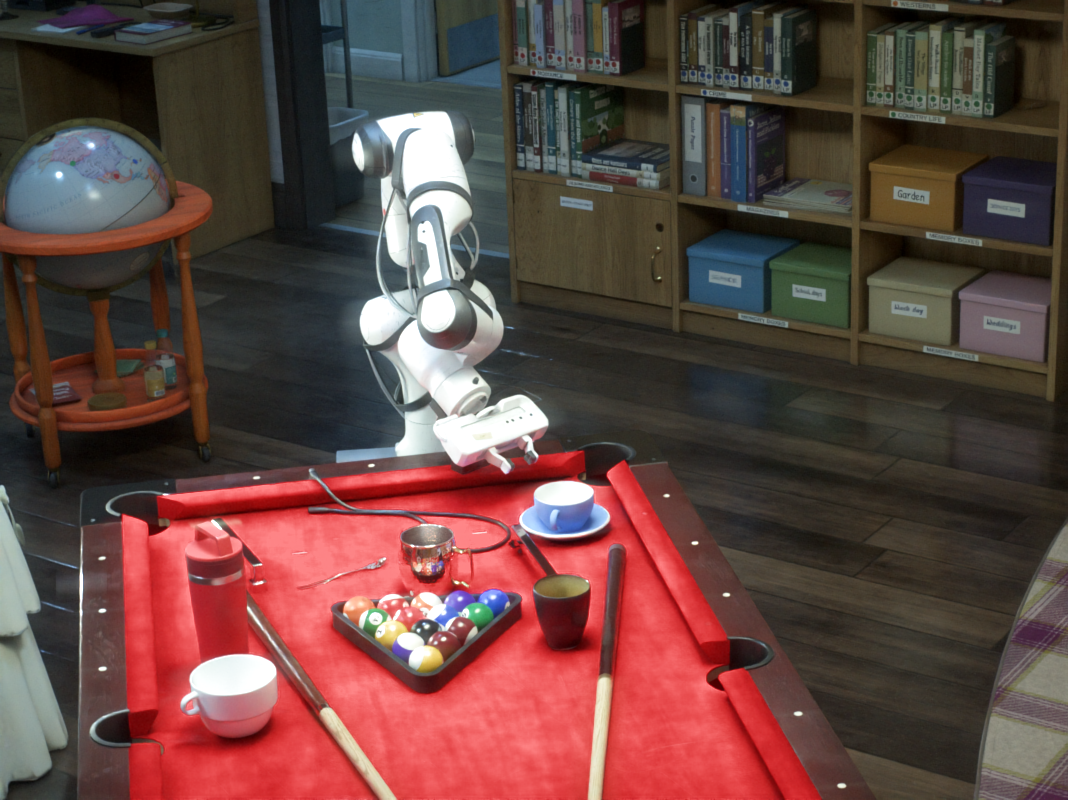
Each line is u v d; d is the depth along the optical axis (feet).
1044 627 16.410
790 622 16.680
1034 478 18.994
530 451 12.465
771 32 21.166
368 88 33.375
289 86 26.005
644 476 12.659
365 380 21.811
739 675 10.428
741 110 21.562
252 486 12.732
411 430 13.763
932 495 18.744
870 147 21.066
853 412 20.551
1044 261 21.262
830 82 21.696
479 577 11.804
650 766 9.939
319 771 10.007
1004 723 15.131
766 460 19.577
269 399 21.427
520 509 12.606
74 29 25.615
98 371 20.120
